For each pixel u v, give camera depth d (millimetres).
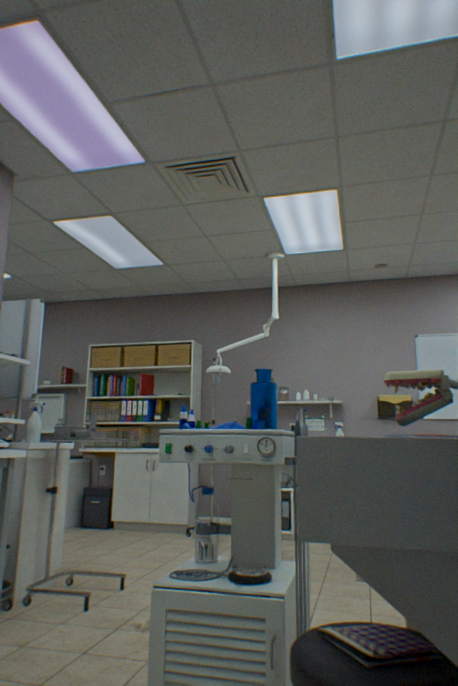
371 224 4293
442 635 778
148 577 3580
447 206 3969
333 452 814
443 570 794
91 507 5695
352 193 3778
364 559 825
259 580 1514
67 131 3086
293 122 2967
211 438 1573
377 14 2244
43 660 2202
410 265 5227
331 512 797
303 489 815
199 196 3845
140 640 2427
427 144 3173
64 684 1985
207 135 3100
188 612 1484
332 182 3625
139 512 5501
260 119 2943
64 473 3508
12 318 3399
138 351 5921
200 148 3234
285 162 3378
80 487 5890
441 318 5432
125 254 5027
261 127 3015
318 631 1066
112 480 6027
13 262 5287
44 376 6543
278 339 5844
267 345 5864
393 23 2290
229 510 5607
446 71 2571
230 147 3220
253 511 1761
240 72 2584
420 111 2870
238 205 3979
